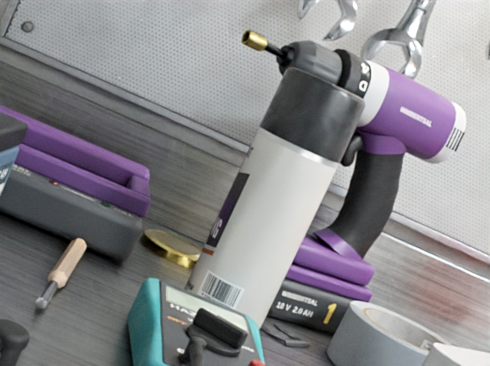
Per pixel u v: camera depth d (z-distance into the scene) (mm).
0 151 487
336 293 742
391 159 740
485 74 884
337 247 745
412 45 813
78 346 473
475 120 876
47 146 750
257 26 852
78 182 672
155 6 861
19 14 841
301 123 582
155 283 540
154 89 859
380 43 811
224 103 880
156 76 857
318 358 664
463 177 885
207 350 455
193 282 615
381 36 810
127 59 853
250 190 595
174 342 444
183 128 885
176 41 852
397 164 746
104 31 866
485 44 863
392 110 710
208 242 616
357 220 750
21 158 662
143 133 868
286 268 613
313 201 600
